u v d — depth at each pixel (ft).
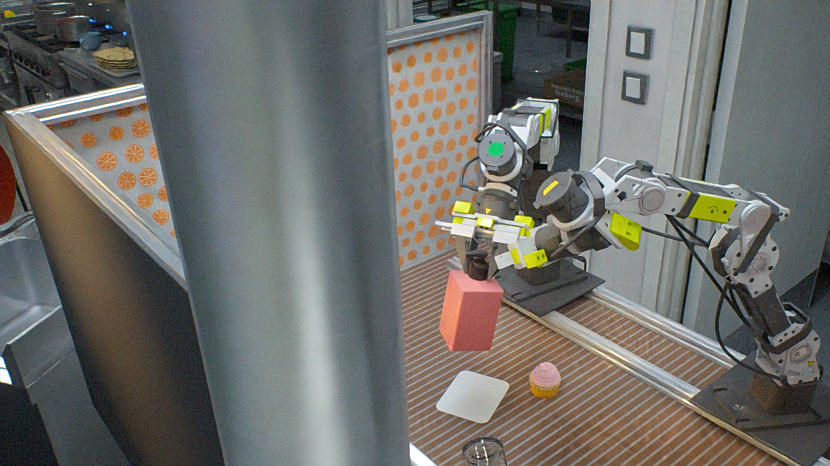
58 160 3.323
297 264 0.241
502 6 20.250
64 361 5.517
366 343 0.269
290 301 0.247
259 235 0.236
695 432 4.506
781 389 4.295
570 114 16.527
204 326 0.266
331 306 0.254
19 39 14.622
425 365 5.188
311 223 0.237
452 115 6.097
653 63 6.904
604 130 7.597
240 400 0.273
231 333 0.258
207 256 0.246
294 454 0.279
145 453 3.890
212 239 0.241
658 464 4.288
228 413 0.282
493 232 4.255
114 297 3.202
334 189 0.236
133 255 2.679
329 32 0.214
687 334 5.222
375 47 0.233
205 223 0.239
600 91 7.417
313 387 0.265
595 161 7.762
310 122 0.223
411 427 4.641
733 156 7.283
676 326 5.323
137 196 4.648
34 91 14.585
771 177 8.046
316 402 0.268
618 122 7.430
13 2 17.859
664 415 4.648
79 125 4.282
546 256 3.831
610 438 4.489
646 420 4.615
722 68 6.837
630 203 3.514
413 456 1.628
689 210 3.599
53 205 3.662
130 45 12.780
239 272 0.243
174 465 3.360
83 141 4.327
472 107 6.209
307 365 0.260
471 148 6.371
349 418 0.278
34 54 14.137
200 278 0.255
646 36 6.833
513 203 4.271
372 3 0.226
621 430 4.545
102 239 3.011
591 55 7.356
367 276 0.259
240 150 0.223
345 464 0.287
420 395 4.907
